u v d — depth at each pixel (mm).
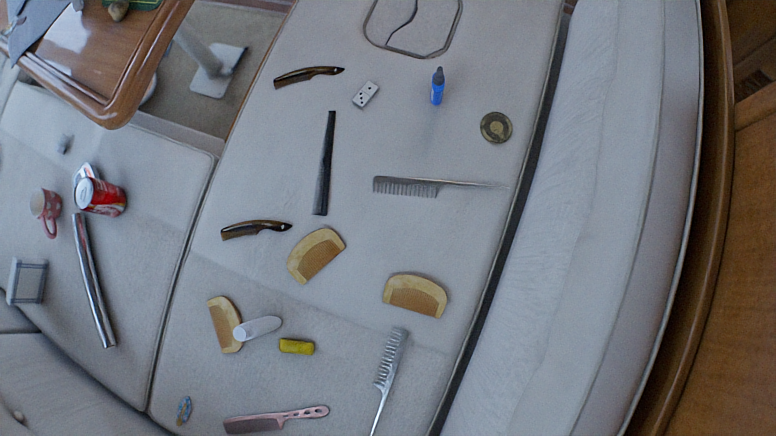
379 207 716
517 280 571
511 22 761
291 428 667
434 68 752
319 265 699
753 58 999
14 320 685
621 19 411
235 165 740
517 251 635
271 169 732
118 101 482
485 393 502
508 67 747
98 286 697
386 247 705
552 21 764
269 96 756
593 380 295
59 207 727
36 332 743
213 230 725
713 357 261
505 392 448
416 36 777
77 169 728
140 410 686
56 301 713
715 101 341
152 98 1252
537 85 744
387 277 699
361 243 708
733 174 309
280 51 771
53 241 734
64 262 725
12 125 795
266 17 1275
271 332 694
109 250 725
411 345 690
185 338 698
